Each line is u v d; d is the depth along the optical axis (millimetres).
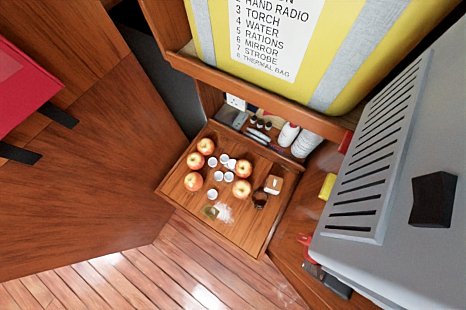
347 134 276
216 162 756
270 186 642
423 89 111
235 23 303
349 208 114
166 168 790
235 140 811
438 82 102
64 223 465
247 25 294
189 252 1047
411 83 123
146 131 566
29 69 241
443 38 121
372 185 108
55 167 378
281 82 355
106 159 483
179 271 1012
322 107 349
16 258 399
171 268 1020
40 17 259
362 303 160
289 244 430
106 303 971
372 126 146
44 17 262
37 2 250
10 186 326
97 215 557
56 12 270
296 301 934
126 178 591
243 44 330
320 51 265
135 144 551
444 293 51
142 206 768
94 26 319
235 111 845
